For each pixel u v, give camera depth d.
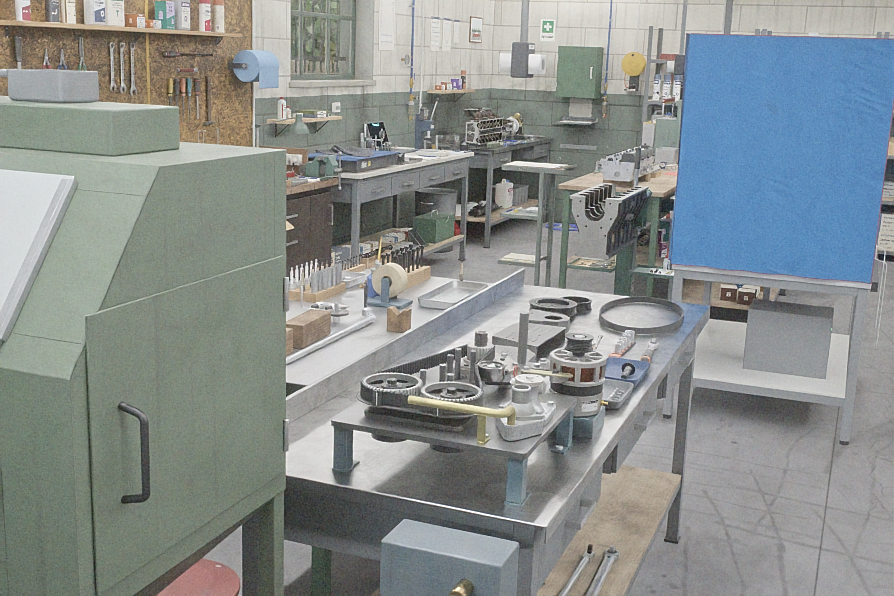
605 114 10.746
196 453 1.659
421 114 8.573
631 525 3.316
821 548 3.797
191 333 1.609
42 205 1.527
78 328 1.412
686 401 3.682
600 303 3.634
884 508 4.165
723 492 4.264
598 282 8.217
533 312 3.300
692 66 4.731
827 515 4.080
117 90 5.654
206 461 1.688
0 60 4.882
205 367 1.655
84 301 1.430
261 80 6.569
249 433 1.801
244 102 6.799
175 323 1.569
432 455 2.200
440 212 8.726
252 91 6.857
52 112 1.629
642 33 10.457
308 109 7.552
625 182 6.870
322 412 2.437
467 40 10.353
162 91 6.010
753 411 5.278
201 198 1.604
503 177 11.275
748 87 4.672
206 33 6.083
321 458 2.162
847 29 9.771
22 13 4.848
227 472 1.750
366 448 2.225
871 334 6.905
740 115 4.700
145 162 1.543
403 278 3.506
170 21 5.825
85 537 1.443
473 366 2.343
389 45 8.730
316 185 6.520
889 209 9.932
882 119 4.502
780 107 4.634
